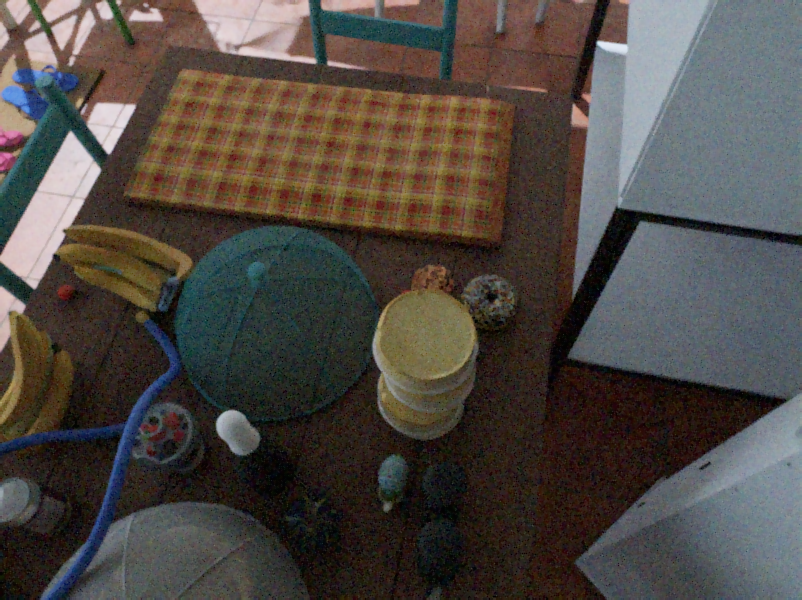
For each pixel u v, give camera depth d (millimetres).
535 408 978
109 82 2426
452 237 1115
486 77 2394
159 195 1180
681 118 843
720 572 976
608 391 1773
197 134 1247
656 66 907
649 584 1256
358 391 999
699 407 1744
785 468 701
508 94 1307
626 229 1098
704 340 1590
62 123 1189
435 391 763
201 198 1175
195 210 1179
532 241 1129
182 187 1187
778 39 718
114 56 2497
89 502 925
